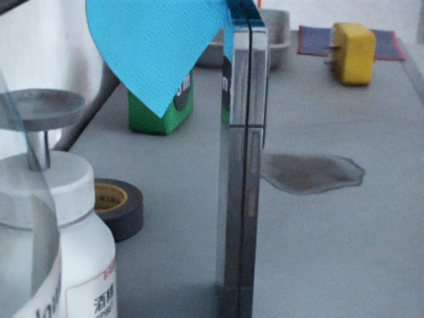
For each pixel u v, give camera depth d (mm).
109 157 556
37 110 303
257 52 279
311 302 382
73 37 612
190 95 643
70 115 289
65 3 583
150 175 527
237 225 308
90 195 314
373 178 532
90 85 677
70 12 598
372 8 1826
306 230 455
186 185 513
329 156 570
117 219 427
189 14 443
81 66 642
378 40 932
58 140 588
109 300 325
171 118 598
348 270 412
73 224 304
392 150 585
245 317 326
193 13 444
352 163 556
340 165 553
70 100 311
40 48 529
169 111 593
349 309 377
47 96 316
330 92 726
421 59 883
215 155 566
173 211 475
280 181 522
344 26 760
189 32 447
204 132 612
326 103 693
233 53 279
